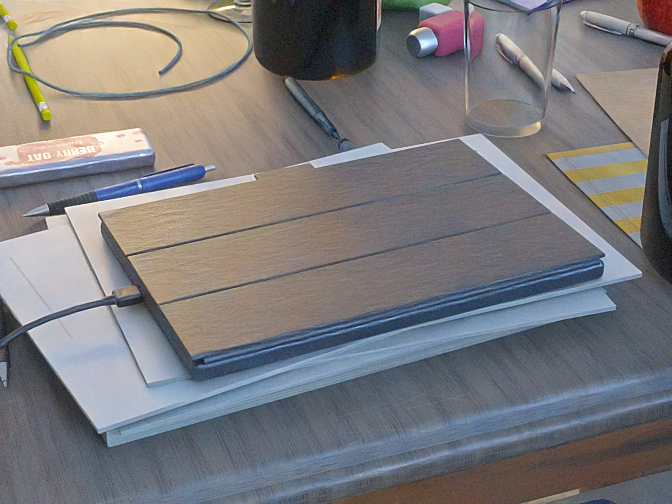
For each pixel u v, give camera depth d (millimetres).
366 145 1006
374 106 1068
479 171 880
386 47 1177
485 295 760
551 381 743
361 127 1034
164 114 1058
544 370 753
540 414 731
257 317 730
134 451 693
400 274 768
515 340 779
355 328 732
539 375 748
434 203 842
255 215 830
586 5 1265
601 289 800
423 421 713
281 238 805
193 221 824
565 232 809
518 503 809
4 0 1290
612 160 978
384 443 704
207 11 1245
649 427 818
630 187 941
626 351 768
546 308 777
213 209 838
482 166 887
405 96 1084
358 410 722
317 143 1010
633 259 858
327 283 760
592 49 1169
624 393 747
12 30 1220
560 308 777
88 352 736
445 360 762
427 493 778
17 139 1020
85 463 685
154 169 974
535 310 775
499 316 770
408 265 777
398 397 732
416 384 742
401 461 704
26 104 1076
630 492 1075
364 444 701
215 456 689
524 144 1005
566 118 1045
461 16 1162
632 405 744
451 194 853
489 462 727
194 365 701
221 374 708
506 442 721
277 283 760
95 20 1241
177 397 700
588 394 739
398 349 746
